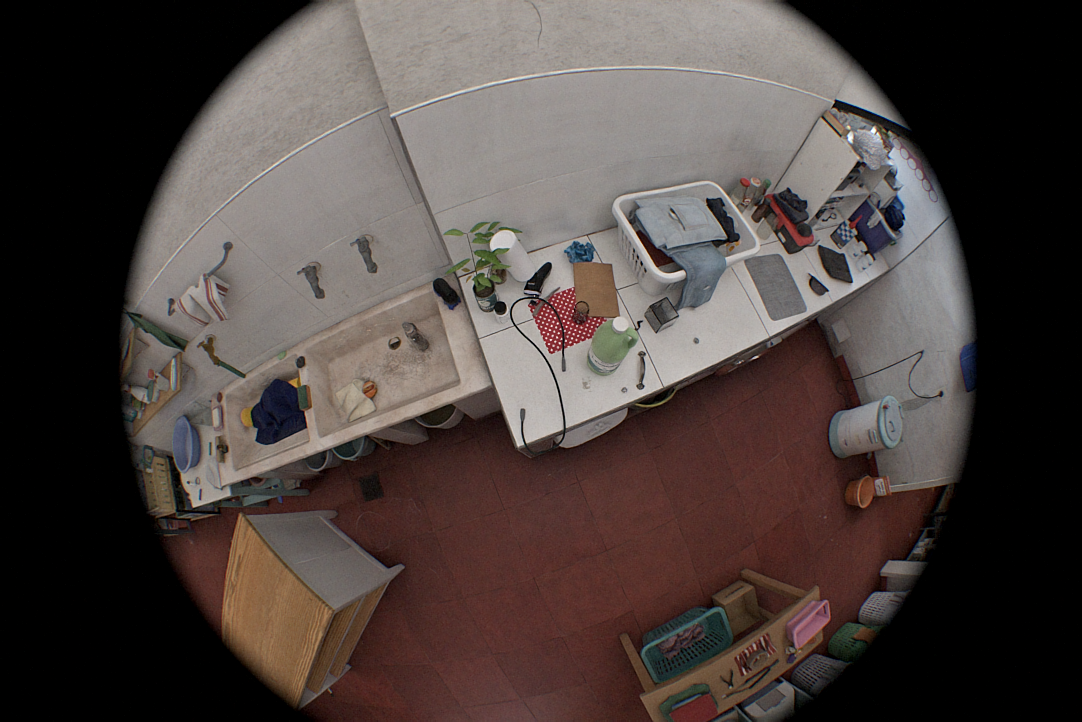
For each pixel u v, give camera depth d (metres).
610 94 0.696
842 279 1.254
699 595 1.699
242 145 0.425
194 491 1.066
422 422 1.805
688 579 1.738
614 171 1.003
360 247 0.899
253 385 1.247
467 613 1.681
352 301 1.198
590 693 1.485
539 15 0.434
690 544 1.807
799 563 1.706
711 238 1.035
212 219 0.523
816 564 1.686
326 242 0.874
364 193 0.789
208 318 0.718
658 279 1.026
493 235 1.108
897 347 1.445
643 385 1.127
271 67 0.301
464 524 1.853
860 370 1.878
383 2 0.284
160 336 0.606
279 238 0.749
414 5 0.322
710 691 0.872
